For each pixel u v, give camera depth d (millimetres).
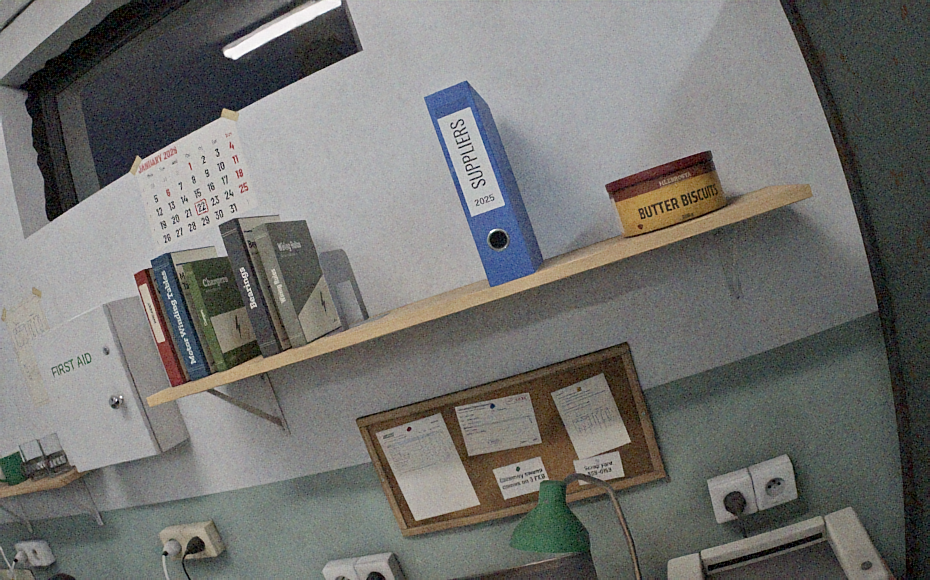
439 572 1313
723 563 966
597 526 1219
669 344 1141
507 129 1155
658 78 1080
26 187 1519
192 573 1489
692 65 1062
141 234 1370
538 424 1205
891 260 941
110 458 1328
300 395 1326
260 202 1286
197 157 1307
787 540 930
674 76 1073
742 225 1082
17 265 1496
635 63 1085
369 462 1311
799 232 1058
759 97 1042
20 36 1407
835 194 1032
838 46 861
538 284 929
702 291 1115
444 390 1251
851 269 1042
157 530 1494
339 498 1341
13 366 1555
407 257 1231
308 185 1257
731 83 1050
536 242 1128
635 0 1067
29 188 1530
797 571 848
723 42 1042
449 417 1243
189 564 1486
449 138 929
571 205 1148
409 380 1264
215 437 1396
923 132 682
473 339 1223
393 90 1192
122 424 1301
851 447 1080
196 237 1334
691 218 902
